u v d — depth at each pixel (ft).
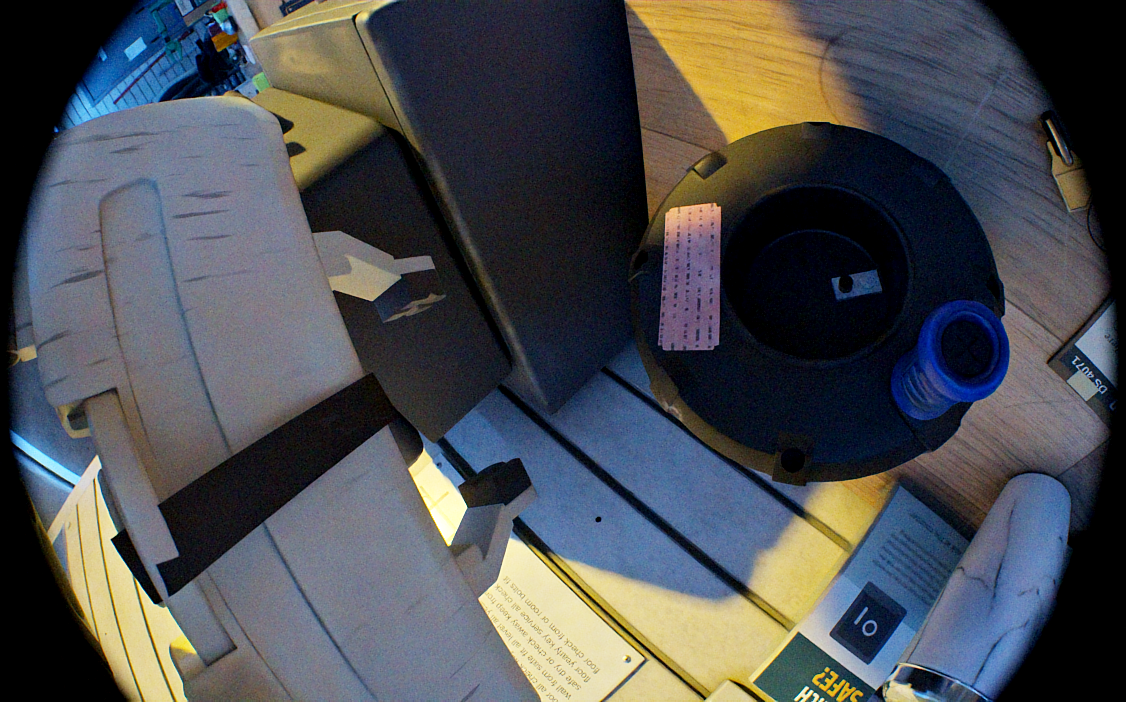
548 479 1.620
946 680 0.470
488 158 0.874
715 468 1.518
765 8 0.554
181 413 0.231
